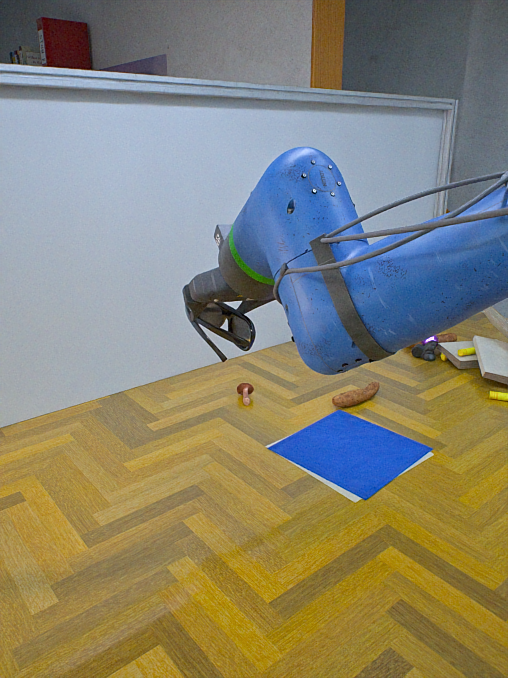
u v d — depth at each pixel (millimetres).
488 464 936
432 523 792
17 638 611
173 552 739
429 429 1051
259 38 1714
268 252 555
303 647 598
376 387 1180
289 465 937
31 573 703
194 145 1177
